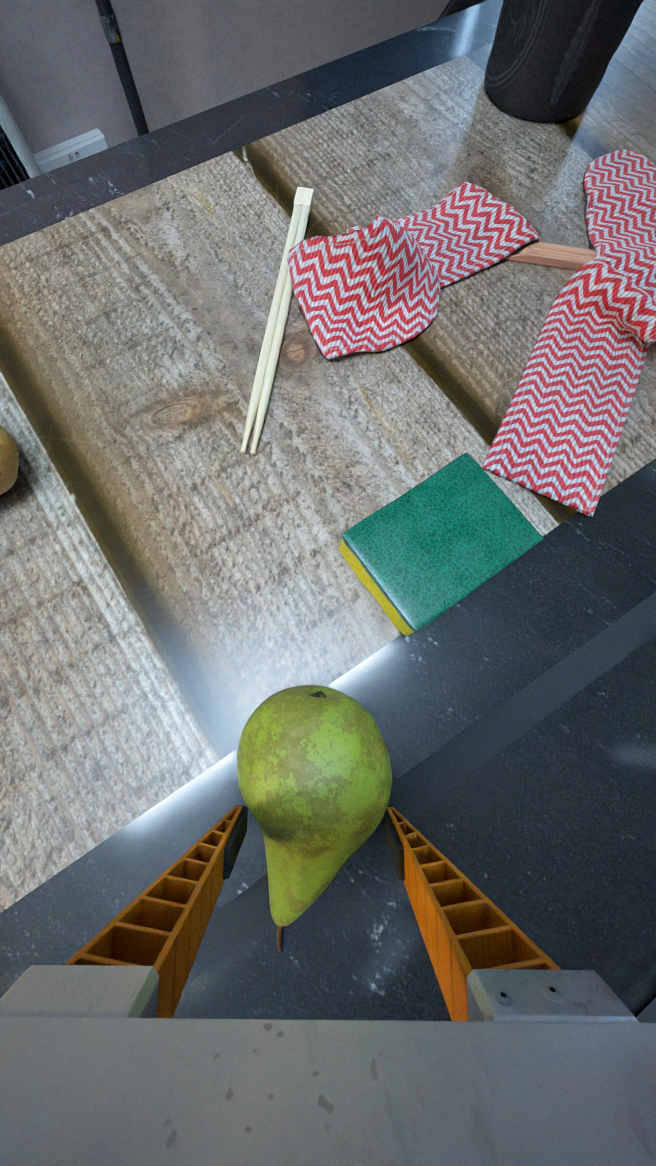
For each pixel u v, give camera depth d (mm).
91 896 163
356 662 187
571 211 269
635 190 267
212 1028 53
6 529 202
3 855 164
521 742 182
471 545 179
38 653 186
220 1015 154
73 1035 52
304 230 255
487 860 169
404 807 174
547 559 205
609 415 223
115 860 167
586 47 255
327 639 190
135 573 197
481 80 305
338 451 217
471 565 176
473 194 255
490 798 175
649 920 164
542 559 205
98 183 272
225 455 215
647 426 225
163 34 717
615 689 189
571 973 69
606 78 309
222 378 229
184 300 243
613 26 249
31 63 657
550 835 172
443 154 282
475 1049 50
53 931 160
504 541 180
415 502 184
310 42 849
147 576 197
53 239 255
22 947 158
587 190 269
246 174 274
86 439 217
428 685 188
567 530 210
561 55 259
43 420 219
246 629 191
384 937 161
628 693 188
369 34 900
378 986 157
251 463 214
